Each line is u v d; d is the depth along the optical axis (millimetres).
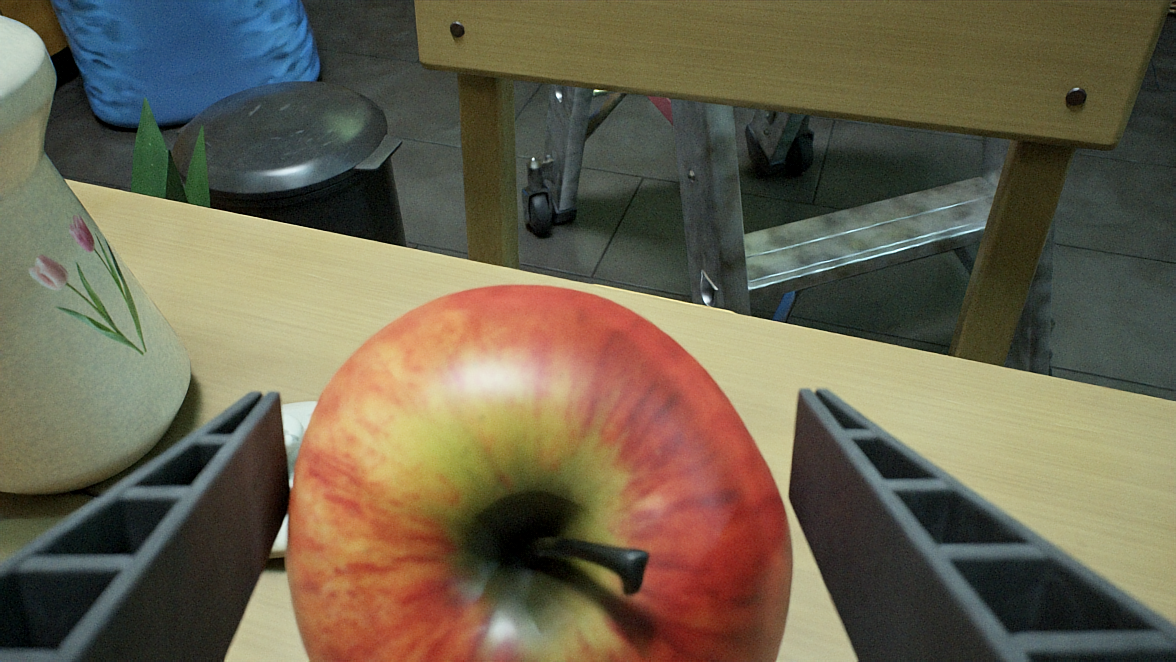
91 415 261
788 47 519
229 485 103
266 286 351
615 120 1832
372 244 370
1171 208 1566
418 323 120
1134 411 294
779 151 1610
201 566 94
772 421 294
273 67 1842
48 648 84
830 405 121
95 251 258
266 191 1022
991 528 92
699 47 533
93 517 90
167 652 85
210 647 97
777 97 536
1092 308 1382
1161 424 289
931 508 98
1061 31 475
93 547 91
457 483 108
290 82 1175
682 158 984
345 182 1059
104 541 92
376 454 109
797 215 1577
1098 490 271
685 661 105
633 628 104
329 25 2198
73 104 1936
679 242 1529
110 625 74
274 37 1812
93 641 72
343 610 109
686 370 121
